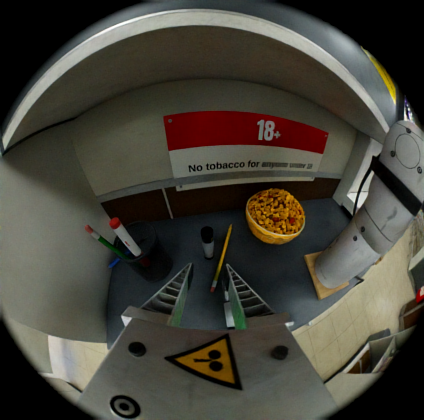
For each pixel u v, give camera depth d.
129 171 0.240
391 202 0.054
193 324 0.181
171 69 0.082
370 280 0.743
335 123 0.196
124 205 0.294
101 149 0.185
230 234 0.315
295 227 0.229
